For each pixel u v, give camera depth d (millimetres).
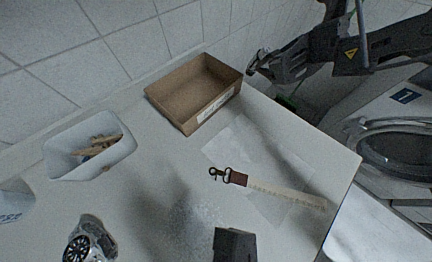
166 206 285
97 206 286
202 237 258
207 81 468
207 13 451
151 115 402
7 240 260
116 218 275
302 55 195
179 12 386
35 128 318
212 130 375
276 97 1514
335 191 296
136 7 312
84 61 307
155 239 258
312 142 354
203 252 248
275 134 367
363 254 327
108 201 291
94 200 292
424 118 570
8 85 252
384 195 914
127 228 267
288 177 311
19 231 266
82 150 310
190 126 334
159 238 259
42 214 280
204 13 443
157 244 254
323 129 995
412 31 118
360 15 130
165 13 363
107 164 305
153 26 362
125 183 308
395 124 614
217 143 355
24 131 308
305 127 377
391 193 869
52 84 293
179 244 254
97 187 305
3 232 266
